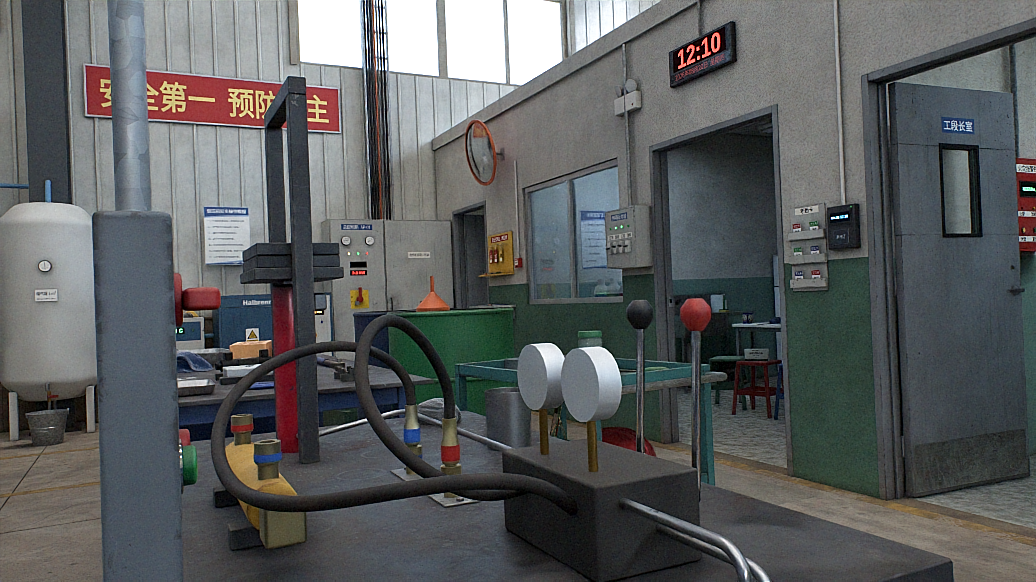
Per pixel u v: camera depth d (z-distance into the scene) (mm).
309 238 1261
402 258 8399
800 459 4151
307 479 1134
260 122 8204
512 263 7274
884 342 3696
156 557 424
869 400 3745
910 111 3740
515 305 7251
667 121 5099
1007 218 4000
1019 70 4585
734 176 8798
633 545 691
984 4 3188
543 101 6646
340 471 1179
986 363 3910
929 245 3770
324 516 931
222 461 805
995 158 3975
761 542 773
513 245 7273
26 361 6451
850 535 785
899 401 3734
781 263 4221
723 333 8000
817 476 4050
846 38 3802
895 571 683
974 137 3916
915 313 3720
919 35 3451
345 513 941
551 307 6631
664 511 707
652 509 646
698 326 783
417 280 8472
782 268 4215
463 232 8687
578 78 6108
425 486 656
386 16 8782
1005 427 3953
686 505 719
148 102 7712
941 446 3766
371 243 8216
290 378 1348
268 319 7395
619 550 683
